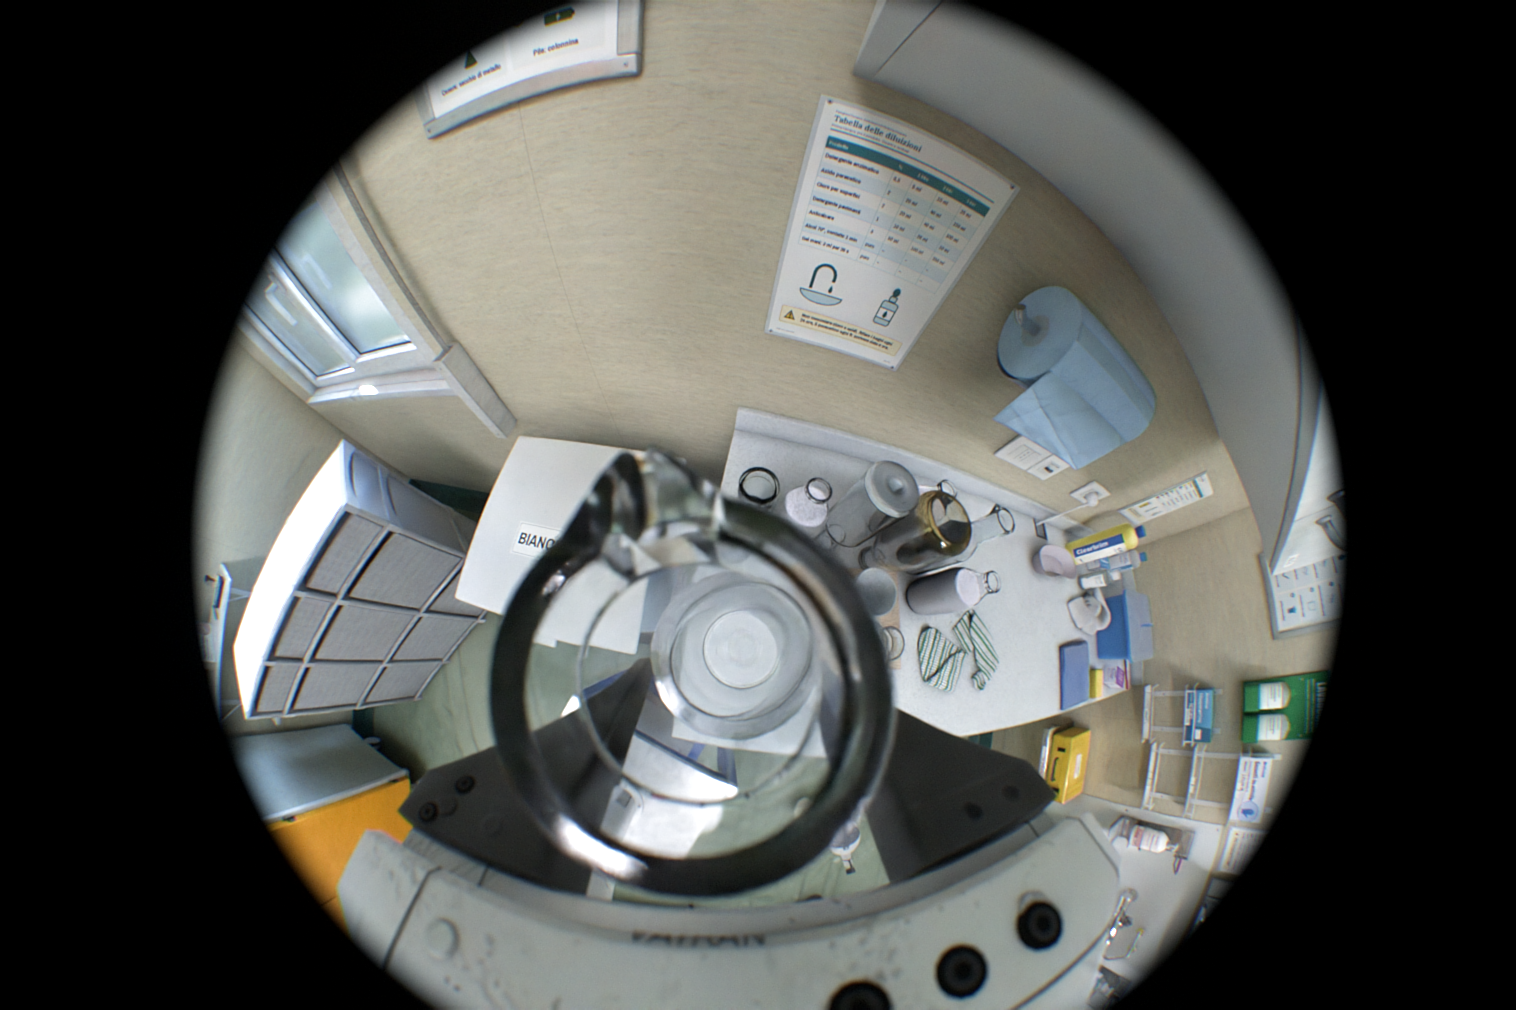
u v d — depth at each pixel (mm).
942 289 257
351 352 262
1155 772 363
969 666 517
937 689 490
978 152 97
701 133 125
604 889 192
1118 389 171
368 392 361
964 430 486
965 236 186
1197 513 394
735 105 99
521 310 313
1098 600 603
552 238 215
